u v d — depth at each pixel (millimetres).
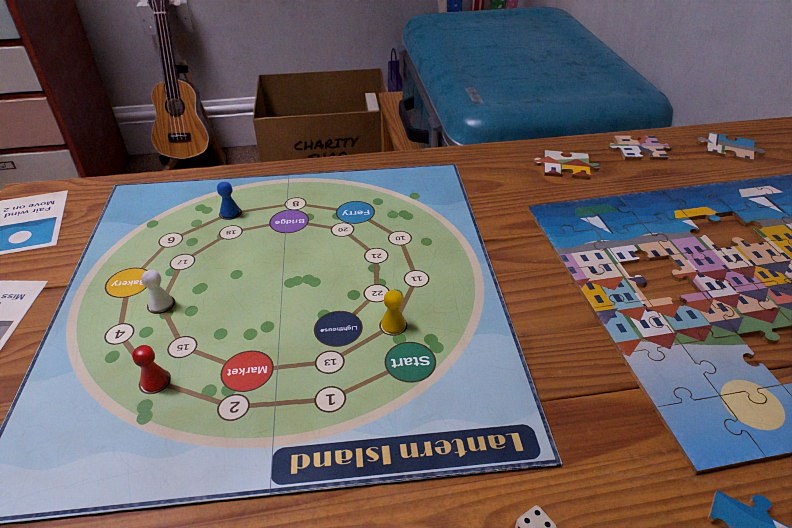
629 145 619
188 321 429
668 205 535
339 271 471
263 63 1915
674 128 655
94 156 1700
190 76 1791
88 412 370
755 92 906
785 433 354
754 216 522
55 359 403
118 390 383
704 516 320
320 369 395
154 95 1743
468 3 1895
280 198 550
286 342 413
